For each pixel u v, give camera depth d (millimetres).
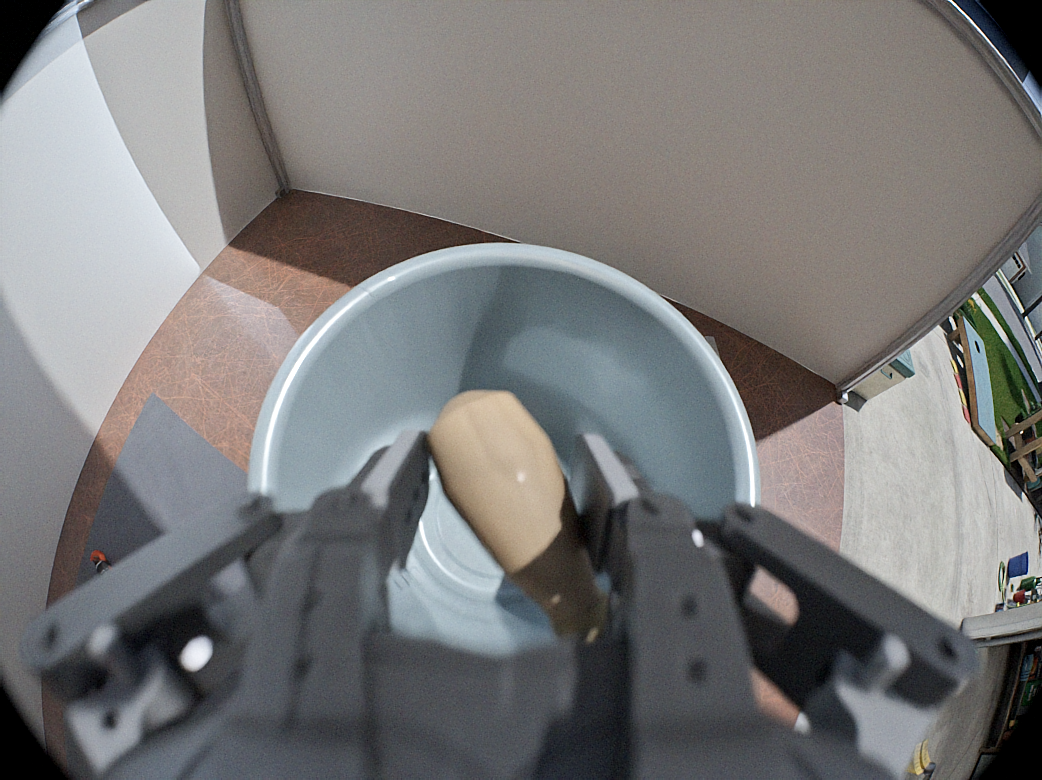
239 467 398
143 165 302
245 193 563
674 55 267
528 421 95
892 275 331
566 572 81
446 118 441
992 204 139
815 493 454
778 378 544
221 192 502
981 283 211
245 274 546
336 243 589
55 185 150
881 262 329
